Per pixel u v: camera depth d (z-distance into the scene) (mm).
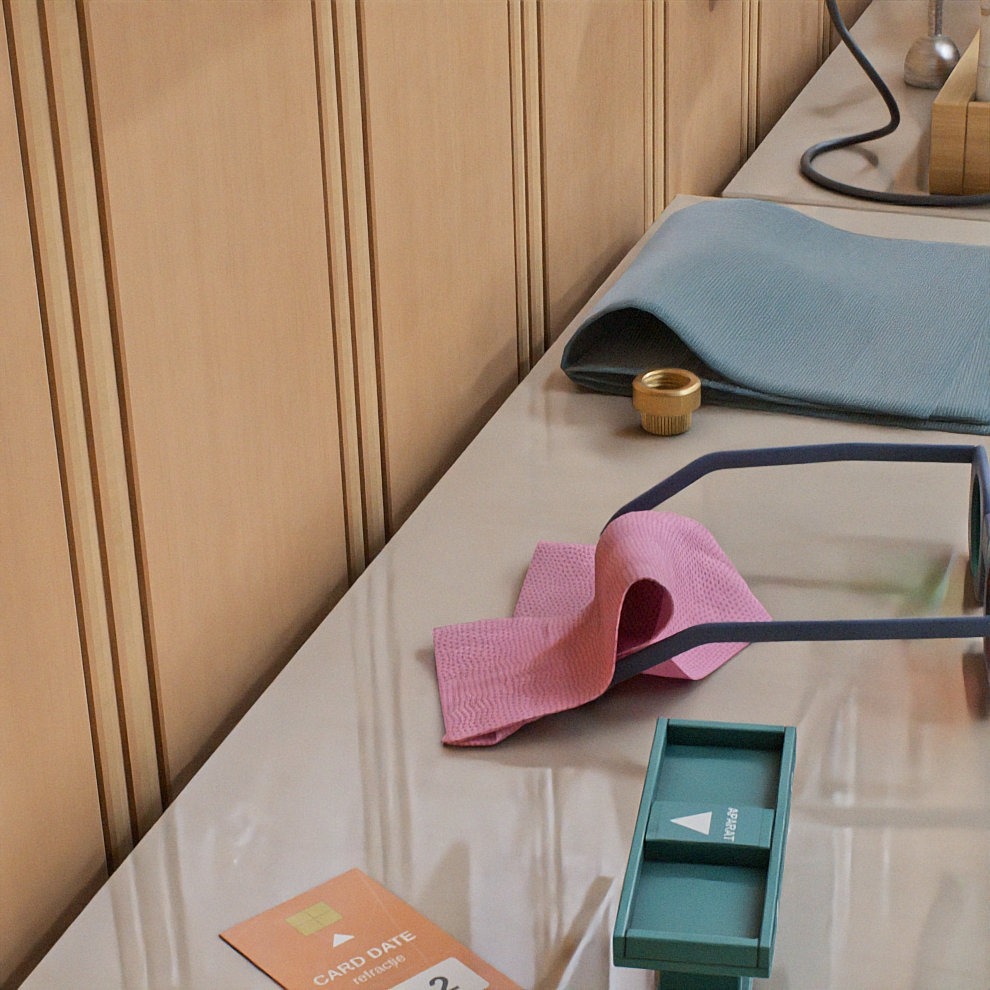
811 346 1160
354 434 1025
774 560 992
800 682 908
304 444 976
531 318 1233
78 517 807
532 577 973
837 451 988
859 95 1654
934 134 1465
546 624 940
